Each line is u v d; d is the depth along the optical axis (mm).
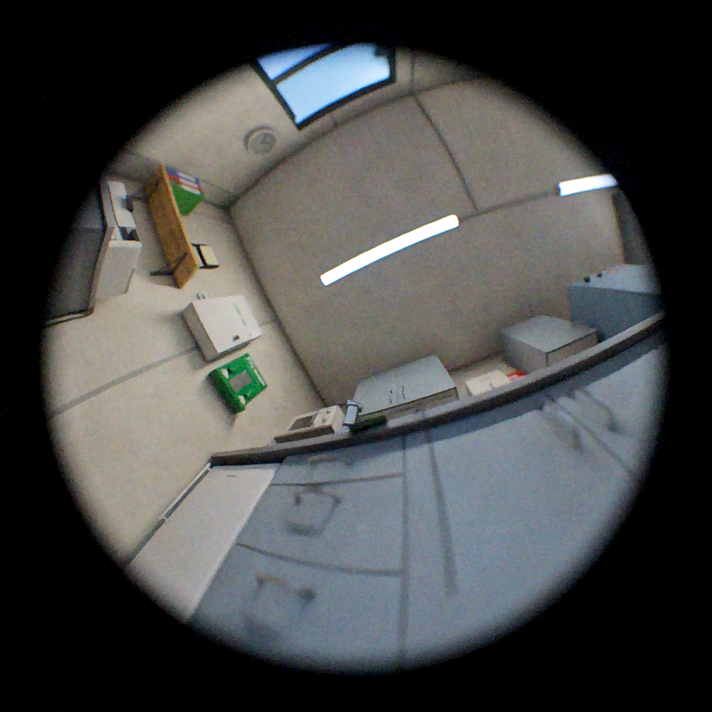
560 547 126
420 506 301
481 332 1567
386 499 347
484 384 1154
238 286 1473
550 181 903
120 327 586
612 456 162
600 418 225
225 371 1052
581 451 210
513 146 871
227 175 1116
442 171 1120
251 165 1148
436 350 1716
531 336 1059
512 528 188
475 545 196
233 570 268
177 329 888
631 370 233
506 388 419
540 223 1084
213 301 1035
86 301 400
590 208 862
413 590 174
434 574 184
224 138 777
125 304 620
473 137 930
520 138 817
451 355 1705
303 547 299
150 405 651
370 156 1167
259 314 1642
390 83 729
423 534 250
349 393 2073
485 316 1507
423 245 1397
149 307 745
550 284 1253
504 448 317
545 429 293
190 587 223
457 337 1631
